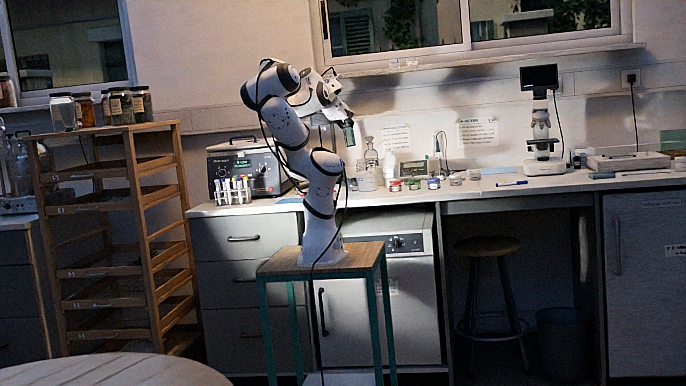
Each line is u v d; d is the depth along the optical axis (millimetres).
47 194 3419
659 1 3215
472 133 3466
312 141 3617
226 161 3166
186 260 3859
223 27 3593
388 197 2839
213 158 3178
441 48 3469
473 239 3223
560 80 3300
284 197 3135
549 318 3108
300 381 2771
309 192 2396
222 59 3624
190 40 3636
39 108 3723
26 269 3200
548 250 3452
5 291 3240
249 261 3003
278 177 3124
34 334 3253
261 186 3139
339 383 2598
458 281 3559
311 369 3041
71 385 1466
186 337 3633
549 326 2923
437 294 2984
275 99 2283
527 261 3480
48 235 3188
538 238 3451
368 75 3389
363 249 2520
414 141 3525
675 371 2786
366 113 3497
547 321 3105
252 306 3038
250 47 3587
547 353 2970
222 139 3700
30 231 3206
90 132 3047
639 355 2800
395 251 2916
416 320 2937
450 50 3463
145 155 3792
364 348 3000
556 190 2714
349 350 3014
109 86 3841
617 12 3325
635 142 3341
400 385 3054
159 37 3662
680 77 3215
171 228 3440
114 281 3718
